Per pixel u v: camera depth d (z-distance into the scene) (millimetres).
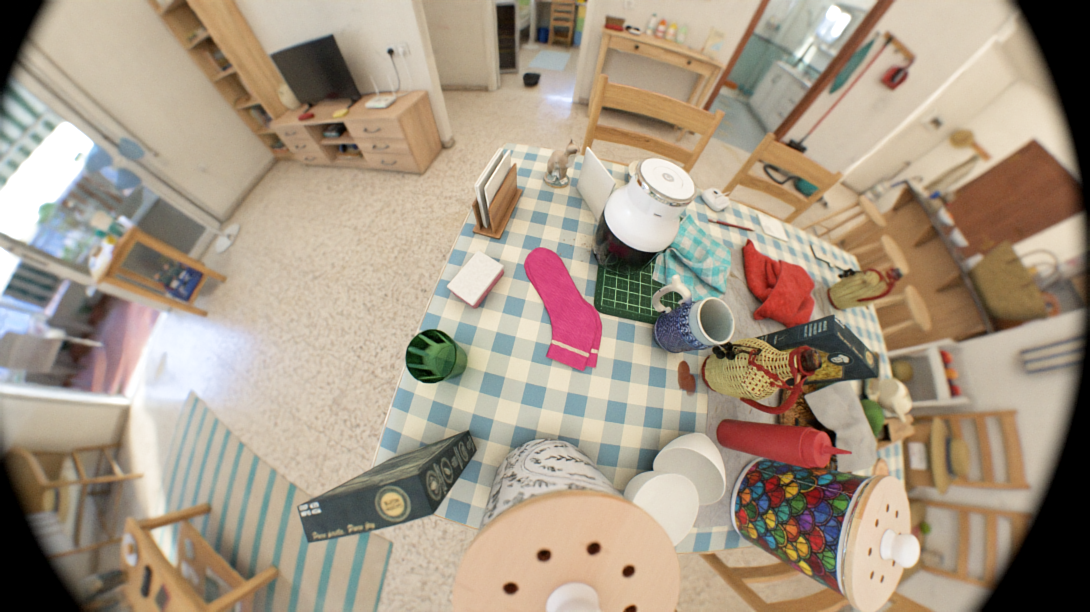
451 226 1393
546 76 2492
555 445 266
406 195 1506
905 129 1108
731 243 489
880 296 287
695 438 262
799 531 138
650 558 103
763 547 175
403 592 570
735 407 328
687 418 326
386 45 1013
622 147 1827
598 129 642
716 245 477
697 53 1279
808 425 294
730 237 497
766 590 501
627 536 112
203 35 573
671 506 238
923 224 640
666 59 1365
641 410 334
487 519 144
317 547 601
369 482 158
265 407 861
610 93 543
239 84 1107
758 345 267
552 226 483
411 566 634
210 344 957
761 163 1985
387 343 1075
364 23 889
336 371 993
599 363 367
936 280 553
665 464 290
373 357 1040
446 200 1486
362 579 569
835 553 89
